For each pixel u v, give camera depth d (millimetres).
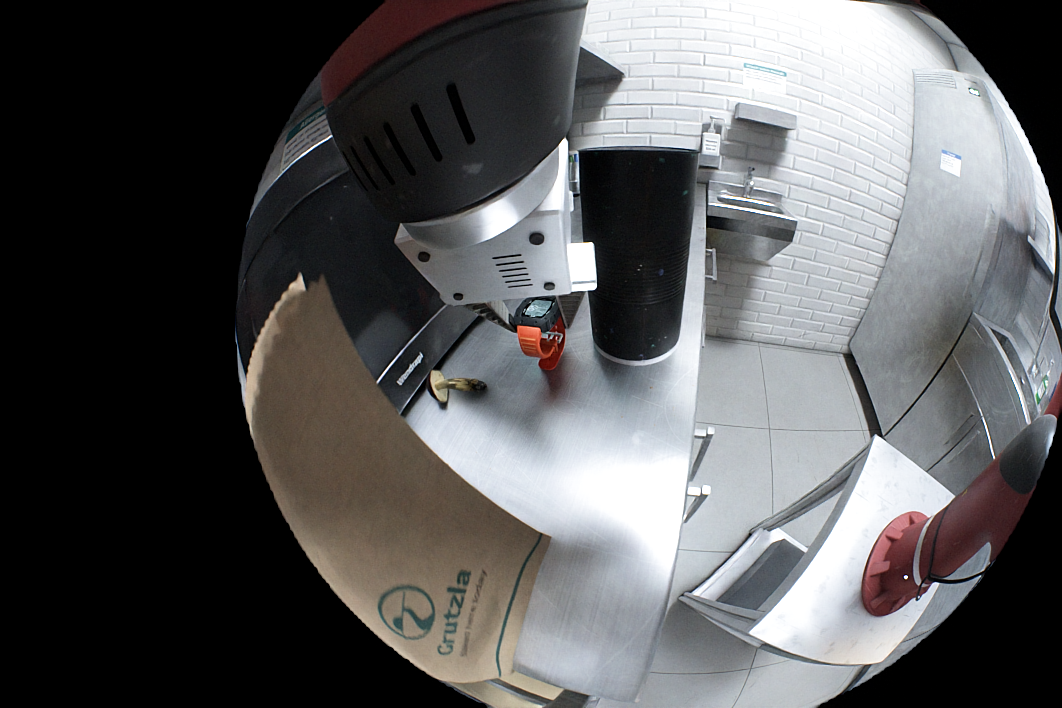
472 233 71
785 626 138
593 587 116
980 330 411
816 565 207
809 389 1373
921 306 813
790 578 220
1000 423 206
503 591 82
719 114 960
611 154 165
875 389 1115
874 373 1153
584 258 165
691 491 280
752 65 764
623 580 122
